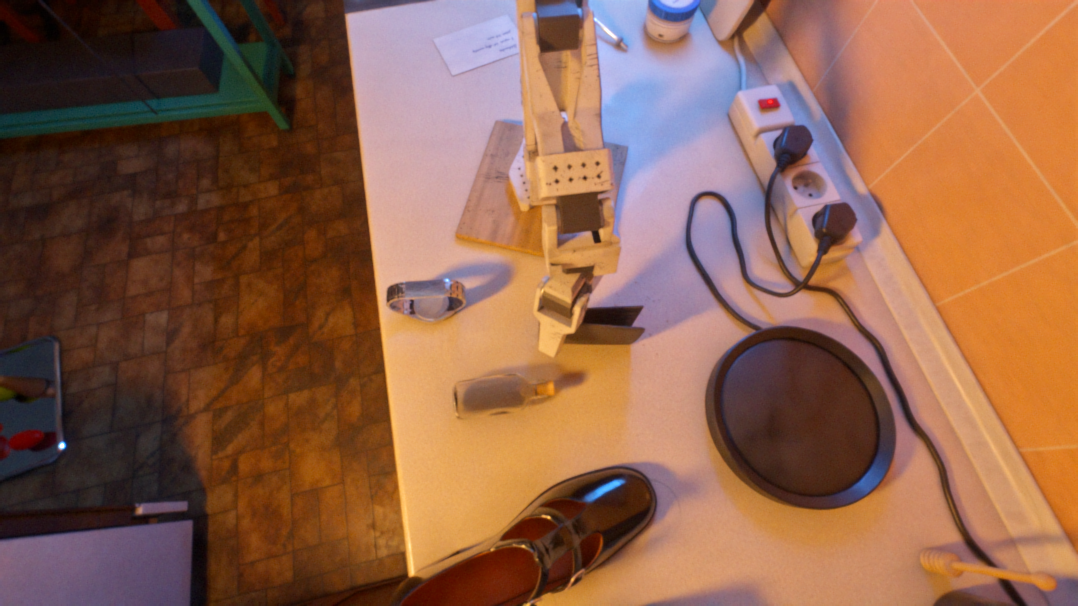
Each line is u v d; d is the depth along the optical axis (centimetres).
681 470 46.2
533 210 55.9
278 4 191.6
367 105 63.0
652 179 58.6
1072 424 39.5
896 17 47.1
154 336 140.2
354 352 138.4
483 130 61.4
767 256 54.7
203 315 142.6
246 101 155.6
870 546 43.8
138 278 147.1
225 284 146.4
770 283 53.5
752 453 45.3
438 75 64.9
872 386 47.3
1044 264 39.0
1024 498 43.8
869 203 54.5
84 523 89.9
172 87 150.7
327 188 159.2
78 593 84.8
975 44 40.6
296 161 163.3
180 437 129.7
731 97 63.4
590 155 32.4
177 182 160.2
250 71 143.5
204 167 162.4
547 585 41.3
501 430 47.6
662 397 48.8
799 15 59.7
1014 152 39.5
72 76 144.4
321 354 138.2
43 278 147.2
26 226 154.0
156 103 153.5
